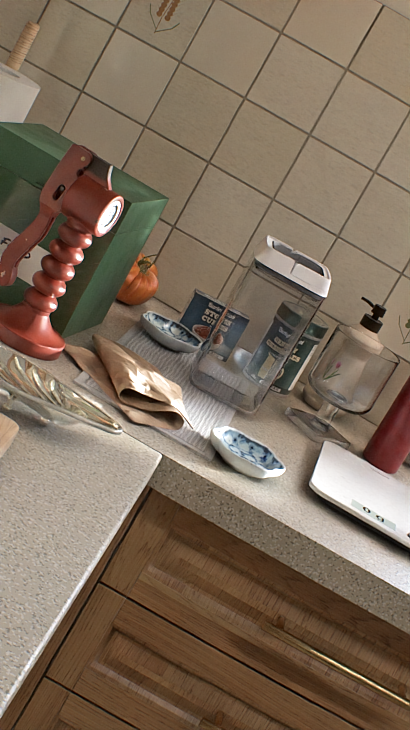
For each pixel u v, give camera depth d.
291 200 1.914
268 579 1.431
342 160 1.892
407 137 1.872
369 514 1.491
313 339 1.810
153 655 1.477
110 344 1.554
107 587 1.459
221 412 1.609
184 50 1.889
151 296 1.854
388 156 1.881
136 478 1.274
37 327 1.448
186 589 1.451
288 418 1.754
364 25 1.847
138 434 1.391
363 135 1.880
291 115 1.888
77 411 1.285
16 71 1.721
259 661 1.452
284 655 1.447
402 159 1.879
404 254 1.908
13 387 1.217
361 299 1.930
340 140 1.886
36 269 1.532
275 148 1.901
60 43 1.911
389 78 1.858
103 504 1.174
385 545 1.480
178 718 1.482
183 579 1.452
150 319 1.783
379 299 1.926
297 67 1.872
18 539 1.023
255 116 1.896
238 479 1.426
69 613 1.470
